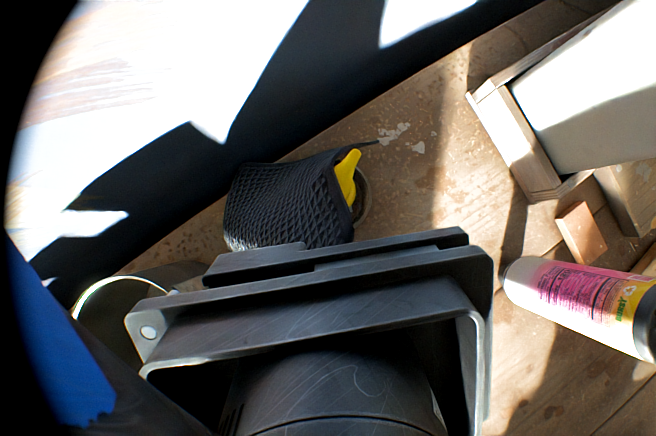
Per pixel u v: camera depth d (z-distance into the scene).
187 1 0.142
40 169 0.166
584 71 0.235
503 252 0.386
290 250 0.112
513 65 0.321
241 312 0.086
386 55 0.382
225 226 0.294
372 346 0.079
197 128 0.263
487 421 0.390
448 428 0.113
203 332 0.079
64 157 0.176
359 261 0.104
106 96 0.161
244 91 0.259
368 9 0.258
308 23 0.226
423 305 0.081
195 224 0.332
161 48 0.159
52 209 0.212
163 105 0.205
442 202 0.373
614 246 0.411
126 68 0.154
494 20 0.512
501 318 0.388
